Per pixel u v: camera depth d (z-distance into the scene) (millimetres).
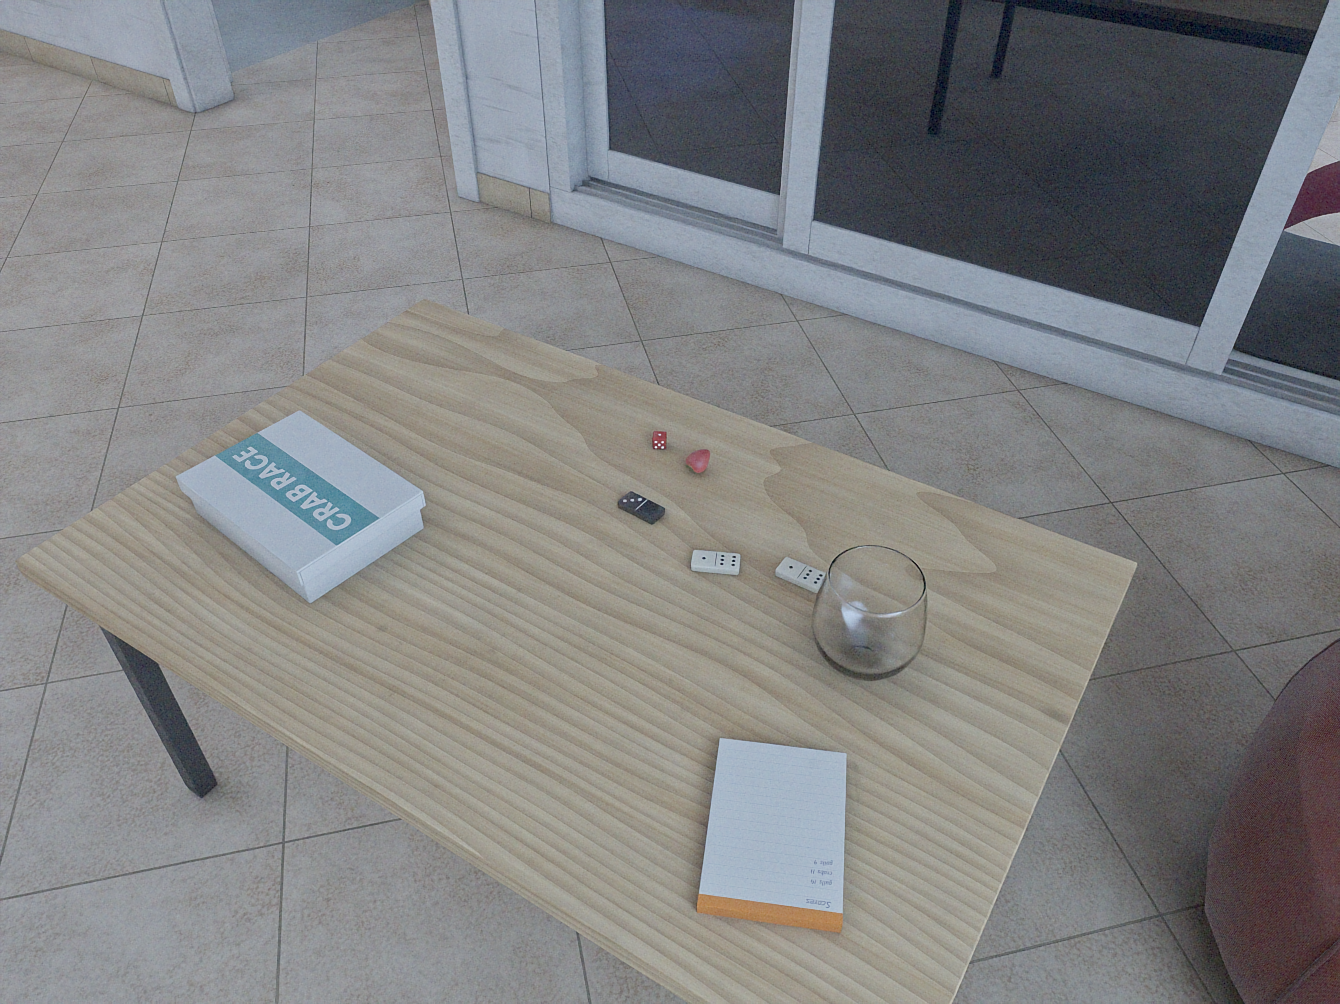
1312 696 1117
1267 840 1053
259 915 1206
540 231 2455
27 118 2951
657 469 1151
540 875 792
